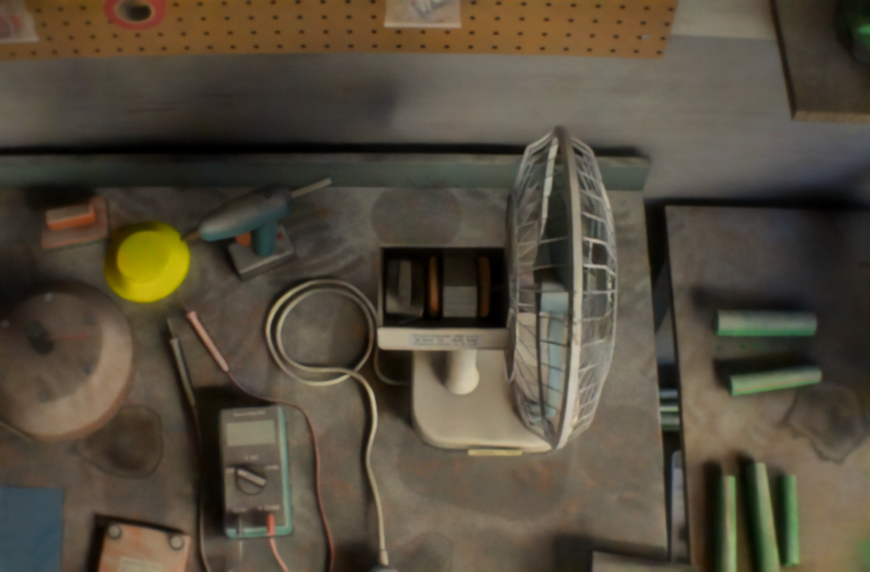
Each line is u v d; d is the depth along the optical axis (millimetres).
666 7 1217
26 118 1441
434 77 1378
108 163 1477
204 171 1496
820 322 1529
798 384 1477
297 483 1366
